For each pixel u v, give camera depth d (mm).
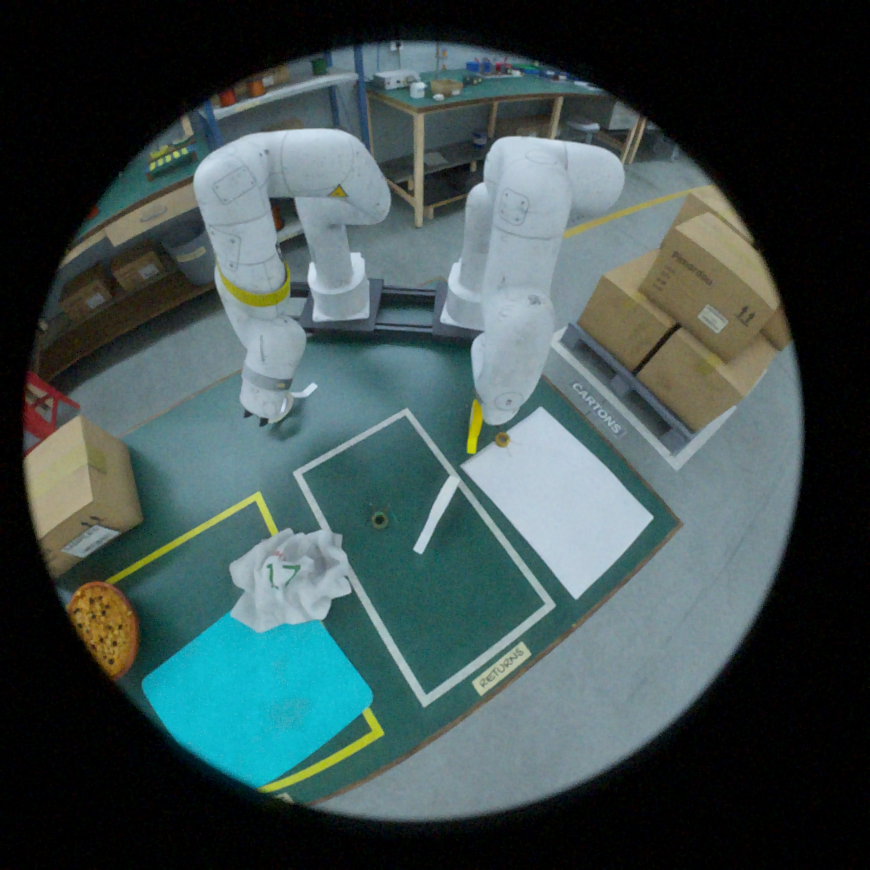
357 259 754
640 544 569
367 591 544
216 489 625
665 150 3171
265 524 595
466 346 776
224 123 1633
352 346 780
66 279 1698
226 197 322
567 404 703
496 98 1666
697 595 1174
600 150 342
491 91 1701
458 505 608
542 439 665
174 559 565
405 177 2213
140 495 619
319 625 518
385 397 715
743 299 970
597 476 626
